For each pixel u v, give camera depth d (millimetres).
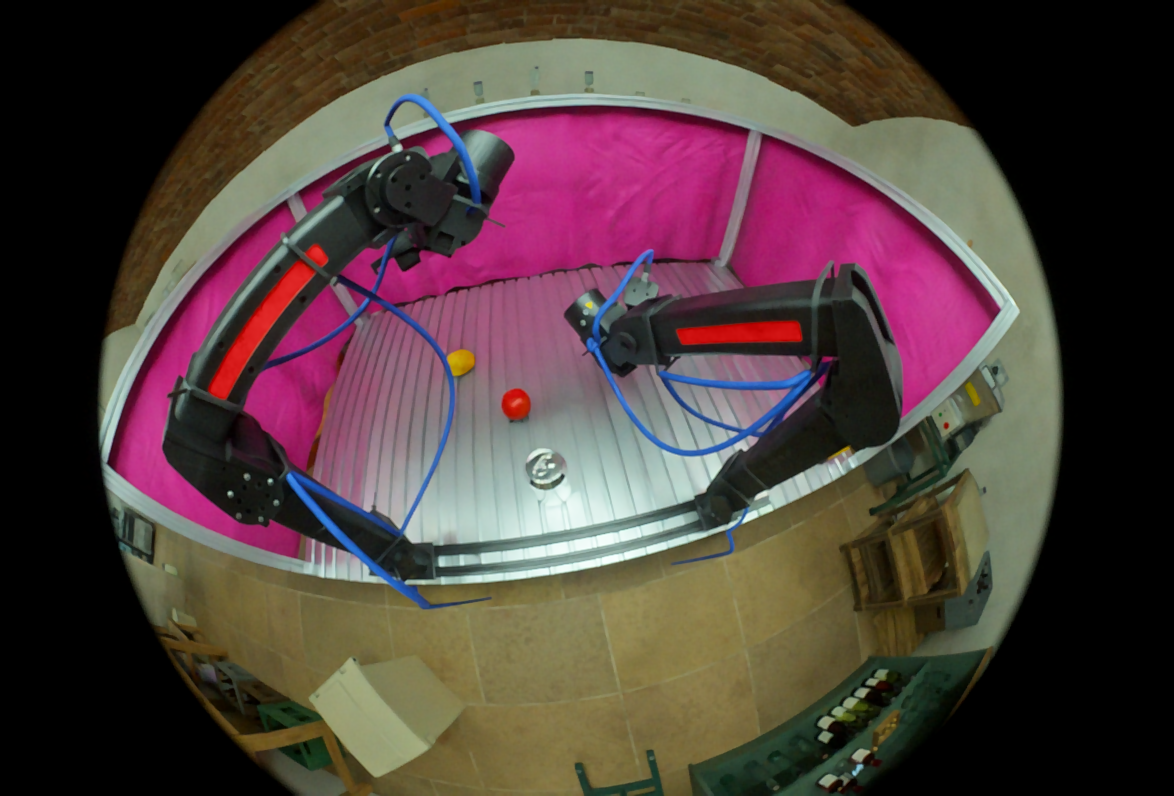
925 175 456
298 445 518
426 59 527
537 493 441
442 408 636
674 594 1083
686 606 1048
